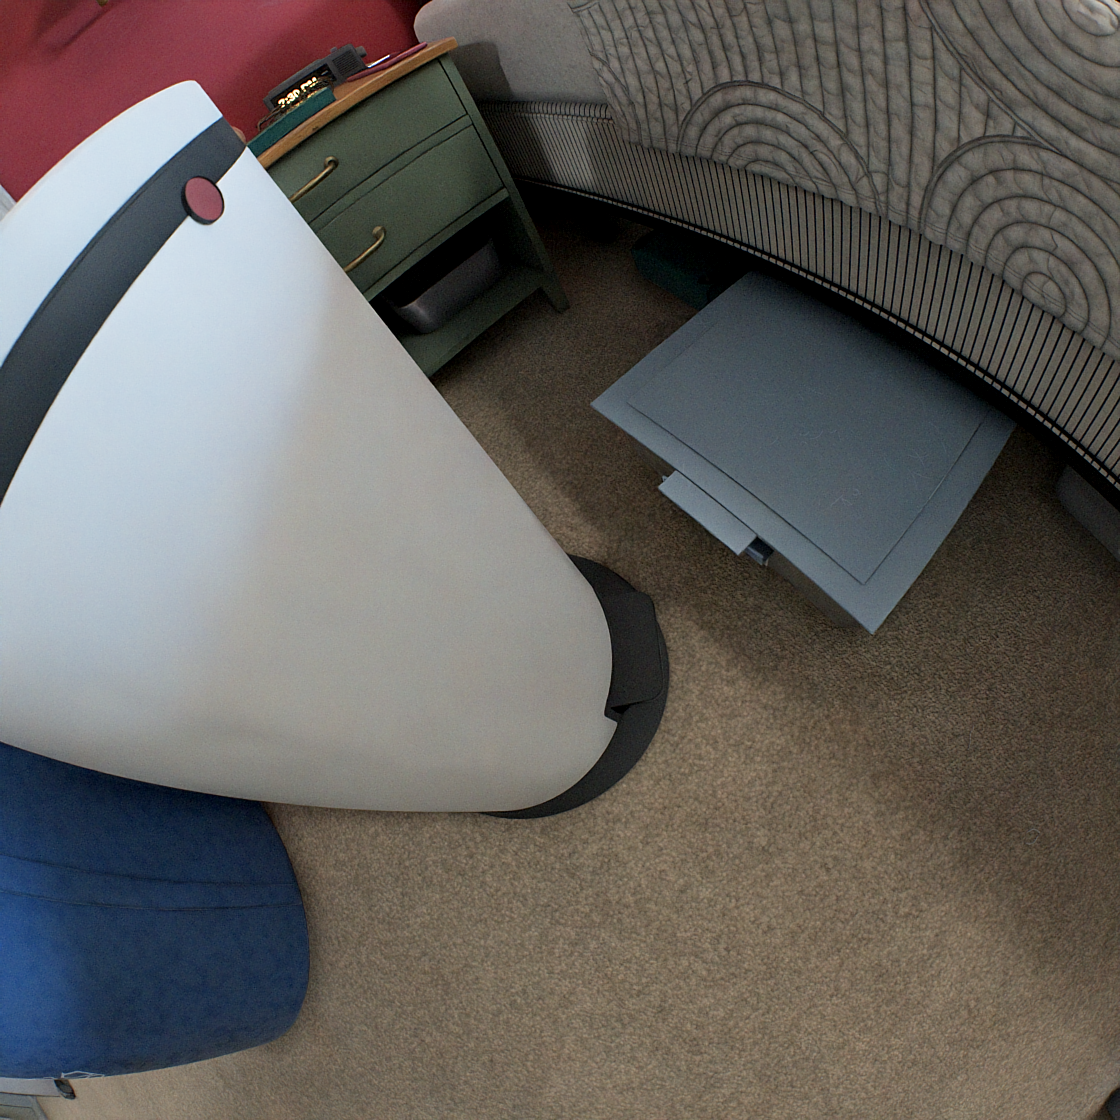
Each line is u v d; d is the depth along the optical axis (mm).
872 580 463
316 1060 516
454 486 294
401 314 923
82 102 402
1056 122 161
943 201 311
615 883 556
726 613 656
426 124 591
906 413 514
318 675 216
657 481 767
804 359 587
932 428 496
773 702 591
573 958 526
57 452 99
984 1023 303
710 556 694
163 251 115
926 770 491
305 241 196
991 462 458
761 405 580
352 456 211
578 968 518
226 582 164
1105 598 462
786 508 520
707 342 644
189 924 434
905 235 402
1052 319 312
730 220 602
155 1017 311
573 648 464
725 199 575
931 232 349
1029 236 258
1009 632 511
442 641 286
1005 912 369
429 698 291
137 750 165
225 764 206
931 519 463
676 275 846
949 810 459
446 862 627
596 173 729
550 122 686
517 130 767
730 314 653
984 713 488
